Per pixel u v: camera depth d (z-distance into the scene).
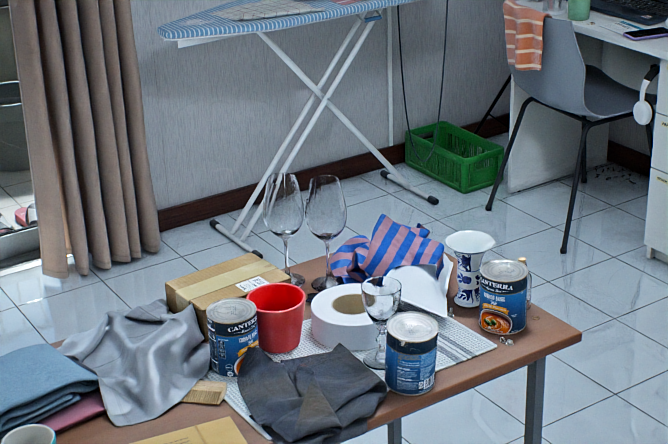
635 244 4.084
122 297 3.859
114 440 1.889
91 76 3.766
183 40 3.746
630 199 4.426
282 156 4.500
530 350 2.095
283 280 2.222
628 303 3.712
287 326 2.073
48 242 3.909
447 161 4.815
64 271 3.933
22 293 3.907
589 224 4.241
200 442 1.854
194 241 4.222
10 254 4.133
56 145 3.917
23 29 3.587
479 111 4.984
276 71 4.351
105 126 3.824
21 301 3.857
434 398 1.987
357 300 2.193
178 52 4.099
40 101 3.674
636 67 4.376
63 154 3.793
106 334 2.189
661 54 3.625
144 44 4.017
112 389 1.978
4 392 1.890
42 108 3.684
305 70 4.420
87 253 3.944
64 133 3.748
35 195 3.858
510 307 2.122
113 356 2.115
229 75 4.245
